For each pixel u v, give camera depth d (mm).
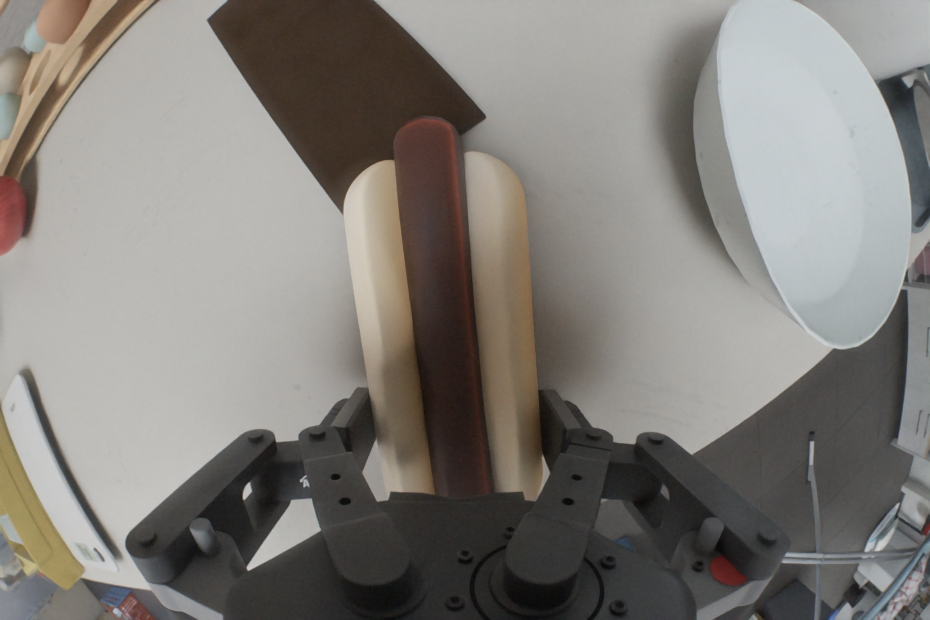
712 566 53
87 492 151
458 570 52
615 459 95
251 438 82
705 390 168
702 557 56
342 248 146
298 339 150
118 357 142
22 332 126
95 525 151
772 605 1398
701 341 164
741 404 171
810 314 132
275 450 85
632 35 140
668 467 81
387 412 114
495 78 140
